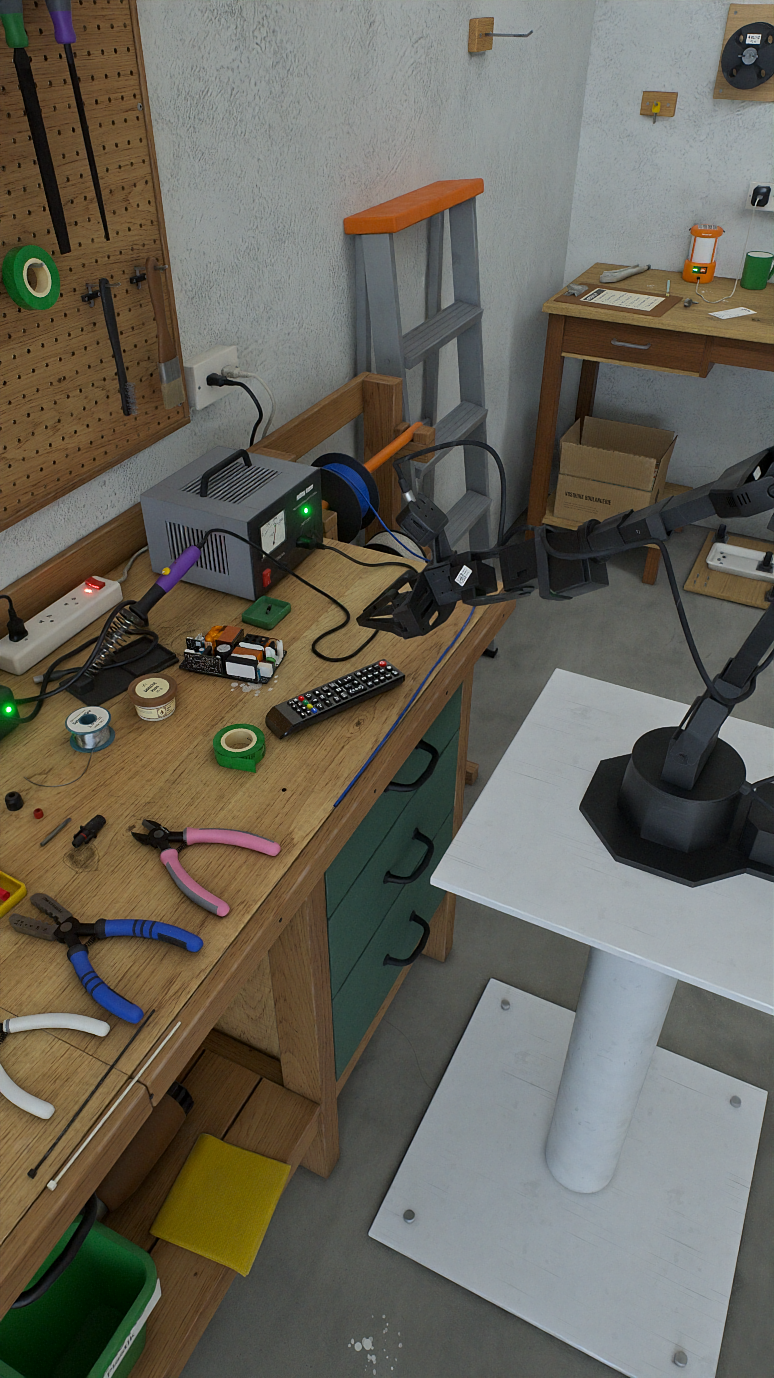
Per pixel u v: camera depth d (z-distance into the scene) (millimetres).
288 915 961
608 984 1223
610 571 3172
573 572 948
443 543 1040
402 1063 1752
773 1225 1527
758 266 2772
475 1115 1658
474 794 2319
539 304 3009
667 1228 1511
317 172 1682
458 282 2197
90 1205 789
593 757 1163
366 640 1304
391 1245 1491
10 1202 712
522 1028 1794
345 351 1958
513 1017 1813
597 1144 1450
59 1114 766
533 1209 1533
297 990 1266
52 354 1218
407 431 1861
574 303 2696
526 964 1925
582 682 1285
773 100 2624
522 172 2562
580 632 2882
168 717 1170
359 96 1735
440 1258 1475
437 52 1952
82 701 1190
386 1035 1797
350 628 1327
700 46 2645
